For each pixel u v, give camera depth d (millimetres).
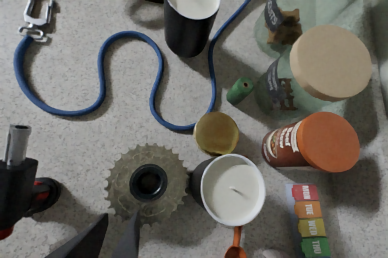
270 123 379
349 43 287
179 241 303
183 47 331
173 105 350
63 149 302
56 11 349
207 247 309
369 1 364
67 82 325
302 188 334
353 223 335
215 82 367
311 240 317
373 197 309
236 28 414
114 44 355
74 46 341
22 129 208
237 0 430
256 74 398
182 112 351
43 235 276
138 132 328
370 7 361
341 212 355
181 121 346
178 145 336
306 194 333
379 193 302
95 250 180
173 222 307
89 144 310
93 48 346
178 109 350
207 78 375
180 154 333
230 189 237
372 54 340
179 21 280
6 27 328
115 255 142
